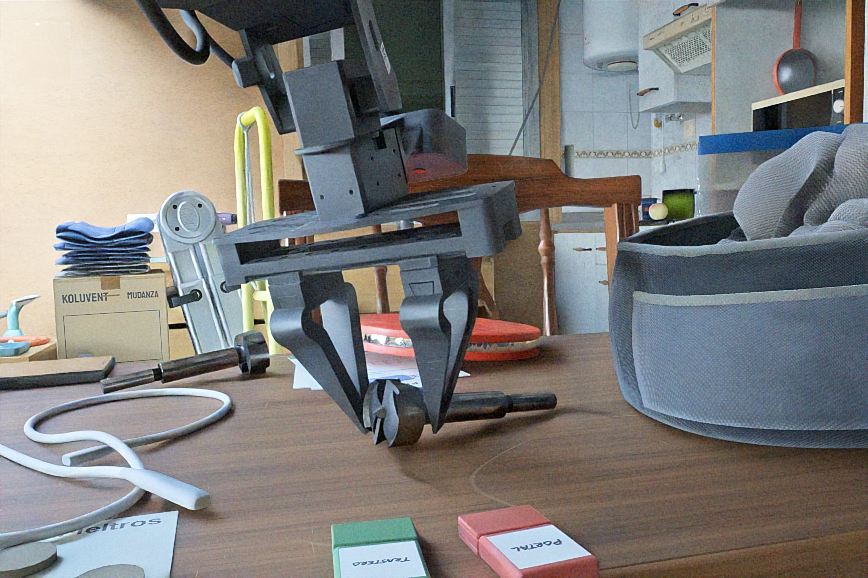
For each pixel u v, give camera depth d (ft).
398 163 1.191
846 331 1.008
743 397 1.045
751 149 1.994
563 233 12.401
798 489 0.946
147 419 1.415
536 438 1.210
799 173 1.373
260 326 10.125
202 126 11.145
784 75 8.094
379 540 0.770
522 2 12.720
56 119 10.655
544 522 0.804
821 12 8.317
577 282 11.795
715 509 0.888
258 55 1.076
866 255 1.041
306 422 1.357
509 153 11.825
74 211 10.803
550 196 3.085
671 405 1.131
